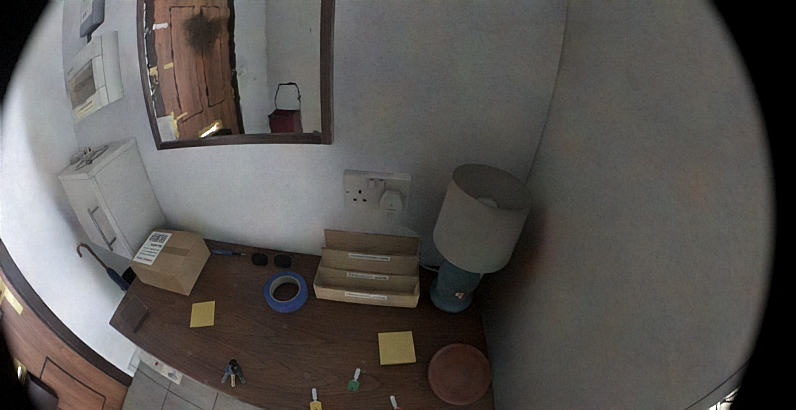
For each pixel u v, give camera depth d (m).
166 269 0.486
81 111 0.308
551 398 0.289
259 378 0.410
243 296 0.568
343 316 0.559
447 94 0.431
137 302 0.450
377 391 0.421
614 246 0.241
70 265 0.464
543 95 0.400
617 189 0.239
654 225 0.168
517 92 0.407
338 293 0.570
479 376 0.427
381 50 0.388
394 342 0.504
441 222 0.463
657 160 0.159
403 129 0.484
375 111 0.465
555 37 0.317
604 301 0.242
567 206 0.365
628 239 0.214
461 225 0.408
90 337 0.507
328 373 0.444
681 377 0.068
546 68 0.363
